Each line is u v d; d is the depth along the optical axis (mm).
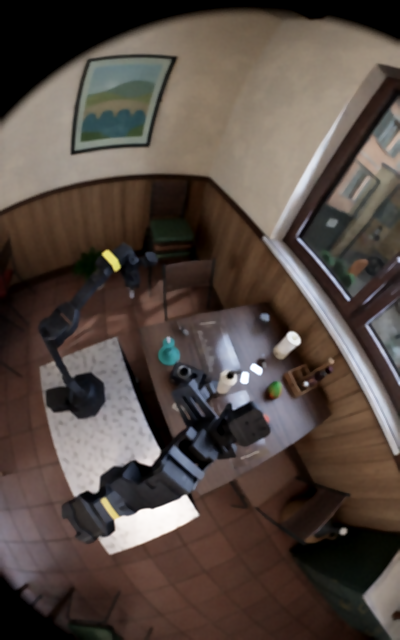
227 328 1040
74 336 1315
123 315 1604
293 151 742
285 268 1066
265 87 575
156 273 1972
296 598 808
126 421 686
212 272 1234
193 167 1346
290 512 1153
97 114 422
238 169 1147
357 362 878
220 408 818
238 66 456
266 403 916
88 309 1476
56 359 400
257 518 1204
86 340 1354
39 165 444
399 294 693
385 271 679
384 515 813
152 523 520
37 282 1280
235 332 1046
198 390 295
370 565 570
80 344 1314
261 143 876
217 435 242
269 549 1076
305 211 954
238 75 552
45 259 1186
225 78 562
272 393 889
